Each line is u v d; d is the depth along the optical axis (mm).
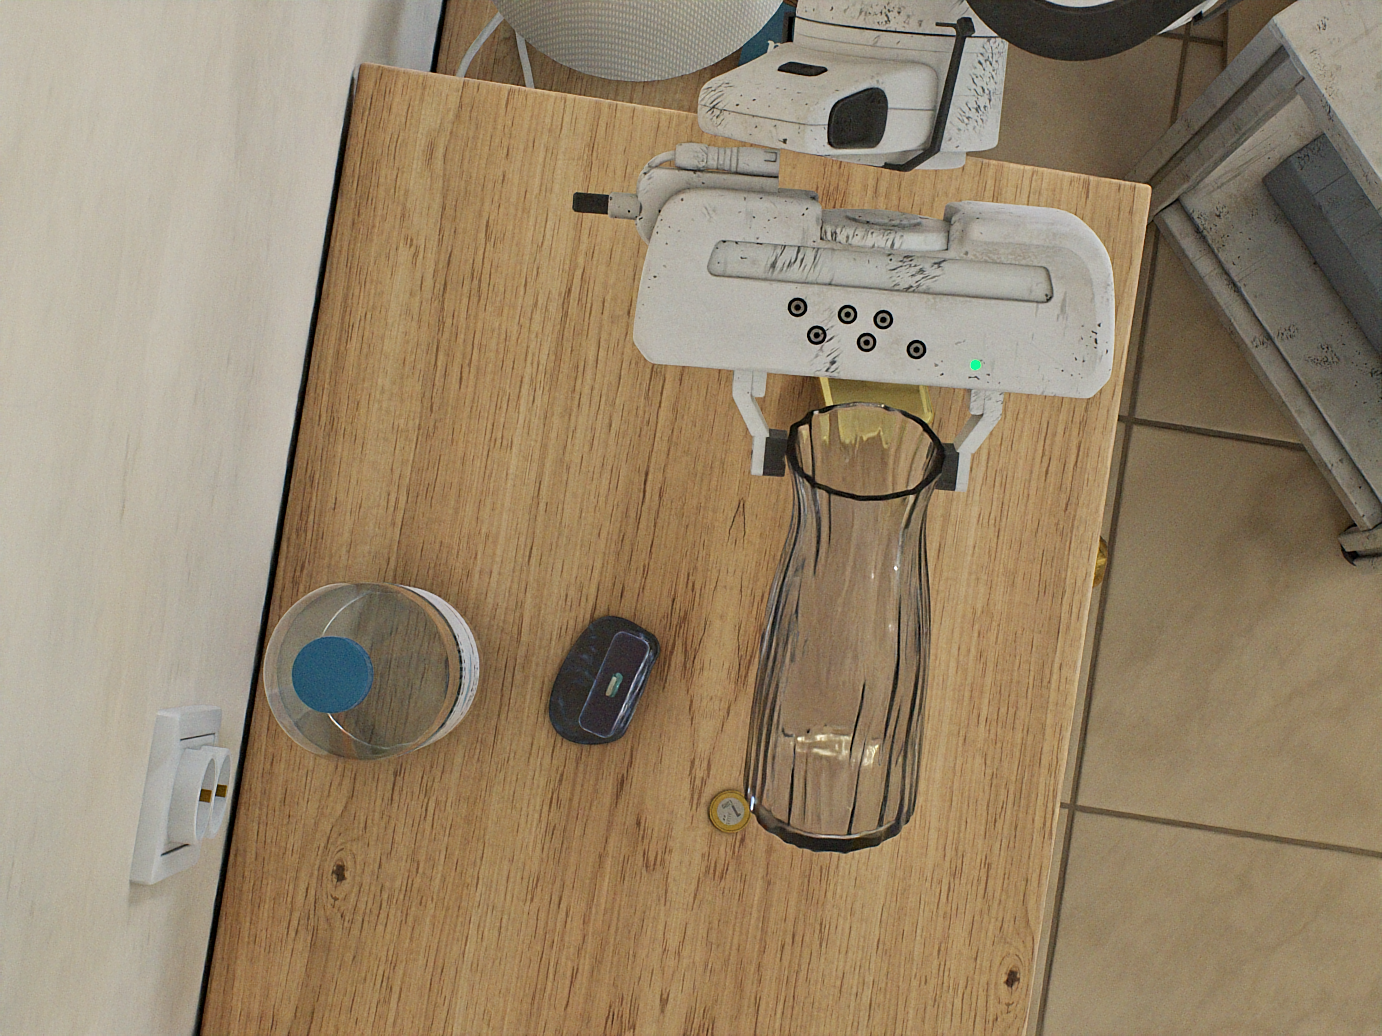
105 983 1279
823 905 1558
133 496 1173
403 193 1577
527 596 1566
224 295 1306
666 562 1567
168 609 1290
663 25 1660
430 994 1554
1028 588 1567
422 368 1572
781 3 1916
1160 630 2416
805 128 1095
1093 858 2406
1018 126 2438
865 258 1173
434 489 1569
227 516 1408
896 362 1181
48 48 926
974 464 1571
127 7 1027
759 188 1178
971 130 1143
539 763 1561
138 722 1260
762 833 1560
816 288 1174
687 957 1556
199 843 1413
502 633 1565
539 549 1567
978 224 1157
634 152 1579
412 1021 1554
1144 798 2409
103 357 1077
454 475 1569
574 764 1561
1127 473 2423
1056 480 1571
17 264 930
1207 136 2024
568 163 1579
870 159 1149
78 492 1071
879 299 1175
